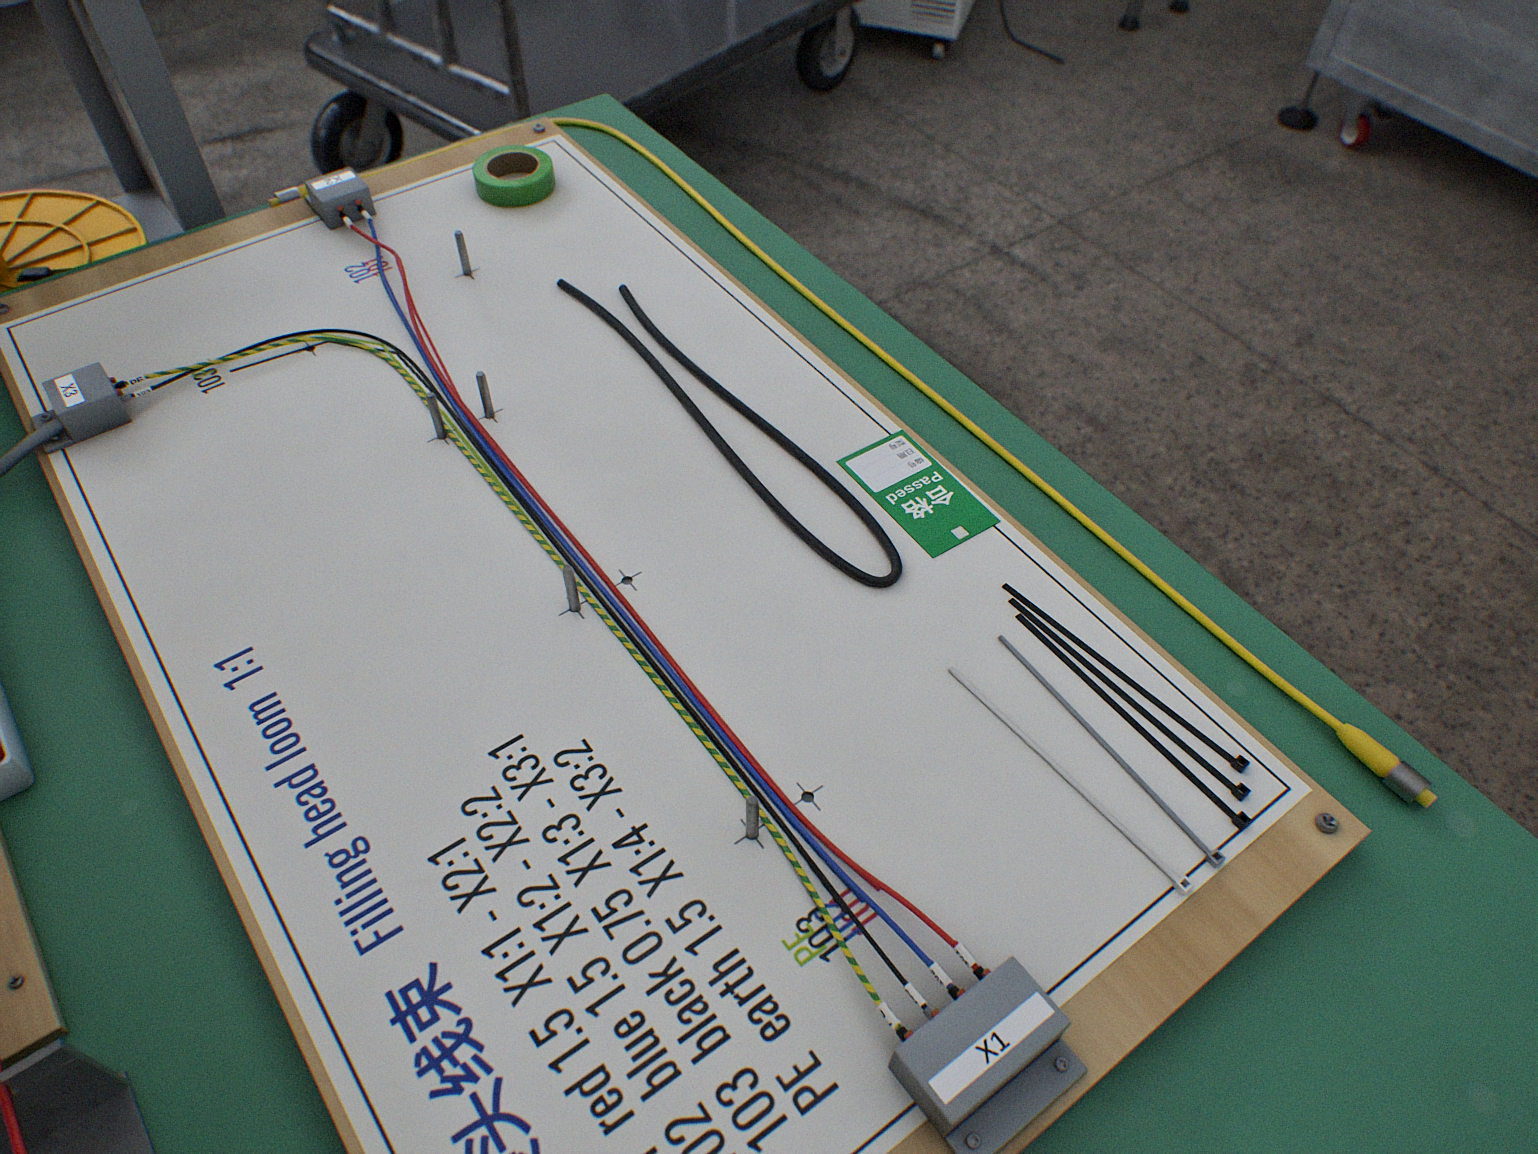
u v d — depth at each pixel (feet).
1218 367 6.486
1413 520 5.748
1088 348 6.560
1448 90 7.322
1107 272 7.050
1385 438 6.141
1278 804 1.700
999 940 1.555
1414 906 1.660
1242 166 7.927
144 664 1.809
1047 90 8.553
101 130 4.073
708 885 1.596
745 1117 1.400
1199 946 1.556
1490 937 1.632
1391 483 5.917
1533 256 7.323
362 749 1.720
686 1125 1.392
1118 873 1.623
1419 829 1.742
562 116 3.060
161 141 2.731
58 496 2.041
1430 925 1.642
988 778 1.717
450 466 2.112
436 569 1.951
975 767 1.729
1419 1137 1.455
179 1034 1.497
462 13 7.078
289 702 1.770
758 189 7.547
